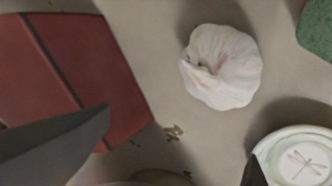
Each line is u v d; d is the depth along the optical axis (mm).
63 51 120
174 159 207
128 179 211
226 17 146
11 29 105
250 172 88
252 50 134
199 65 123
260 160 189
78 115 68
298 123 187
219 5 142
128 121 157
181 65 131
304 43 125
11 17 102
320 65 162
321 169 203
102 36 143
